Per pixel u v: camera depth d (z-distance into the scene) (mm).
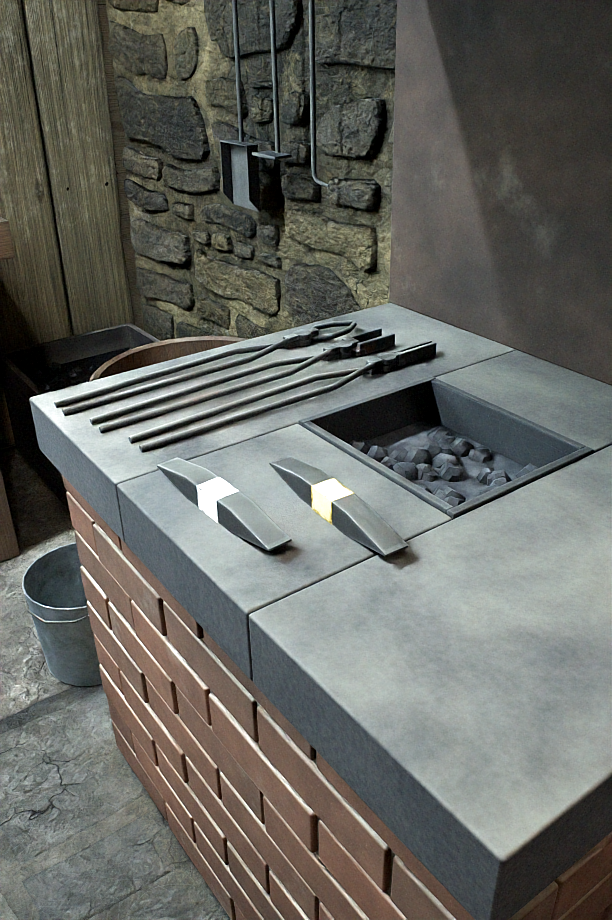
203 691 996
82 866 1332
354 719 638
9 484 2458
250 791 974
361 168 1639
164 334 2631
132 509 942
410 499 923
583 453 1003
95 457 1026
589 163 1107
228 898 1210
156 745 1285
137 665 1223
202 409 1146
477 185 1284
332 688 666
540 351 1281
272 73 1649
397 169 1423
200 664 979
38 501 2367
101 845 1367
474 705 646
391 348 1340
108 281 2664
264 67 1789
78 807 1434
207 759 1081
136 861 1339
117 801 1446
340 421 1134
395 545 814
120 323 2748
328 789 774
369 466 993
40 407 1164
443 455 1109
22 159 2355
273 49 1623
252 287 2096
